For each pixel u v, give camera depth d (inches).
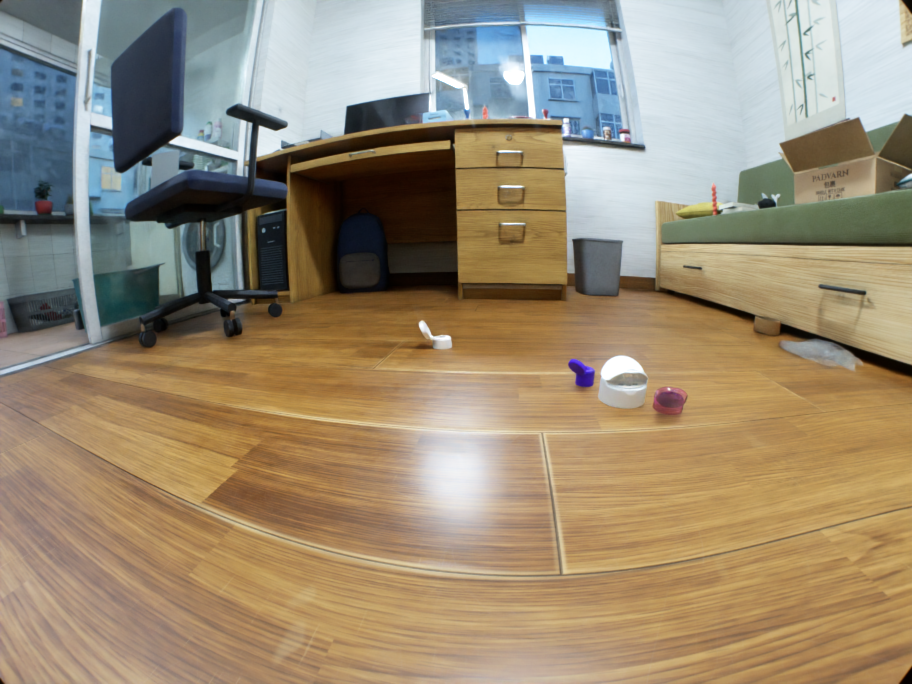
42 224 58.09
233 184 31.93
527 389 19.03
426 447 13.42
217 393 18.20
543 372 21.65
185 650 3.93
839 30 25.53
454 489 10.74
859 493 6.13
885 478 6.23
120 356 26.29
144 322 29.23
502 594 6.49
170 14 18.05
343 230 70.43
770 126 49.12
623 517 8.56
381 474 11.56
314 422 15.33
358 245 70.63
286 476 11.00
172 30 18.79
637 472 10.64
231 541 7.42
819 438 9.68
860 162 18.21
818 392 13.98
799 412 12.25
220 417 15.11
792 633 3.48
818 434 9.98
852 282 18.89
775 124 47.34
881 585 3.46
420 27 66.22
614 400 16.01
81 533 5.81
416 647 5.09
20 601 3.38
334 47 70.14
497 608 6.09
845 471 7.29
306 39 67.62
